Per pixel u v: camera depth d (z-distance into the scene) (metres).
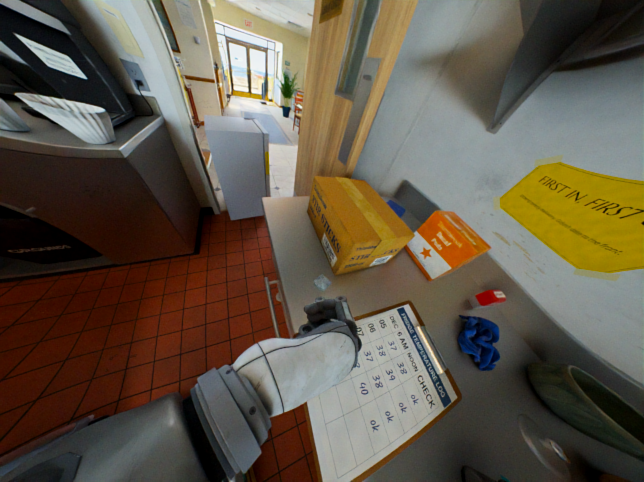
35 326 0.676
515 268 0.402
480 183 0.452
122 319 0.802
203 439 0.061
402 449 0.189
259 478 0.571
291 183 2.298
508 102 0.324
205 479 0.053
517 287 0.386
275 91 6.918
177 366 0.756
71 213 0.575
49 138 0.432
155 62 0.646
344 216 0.313
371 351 0.272
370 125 0.580
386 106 0.711
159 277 1.022
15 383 0.572
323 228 0.385
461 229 0.361
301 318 0.287
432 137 0.557
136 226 0.760
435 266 0.409
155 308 0.897
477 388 0.268
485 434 0.219
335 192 0.369
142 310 0.866
